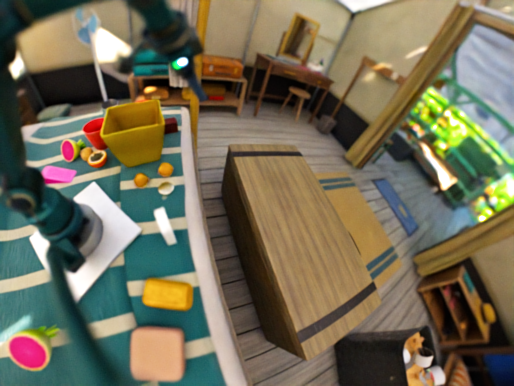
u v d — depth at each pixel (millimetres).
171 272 356
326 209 771
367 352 518
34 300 186
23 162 133
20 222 255
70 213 245
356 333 772
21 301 168
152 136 435
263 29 1527
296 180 835
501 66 817
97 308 247
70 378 137
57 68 960
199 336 288
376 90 1579
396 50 1189
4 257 189
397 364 366
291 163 909
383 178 2139
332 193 1548
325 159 1898
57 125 499
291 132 2063
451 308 778
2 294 148
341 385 567
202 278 374
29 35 565
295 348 435
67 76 1085
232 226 993
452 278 823
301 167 912
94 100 1482
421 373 315
